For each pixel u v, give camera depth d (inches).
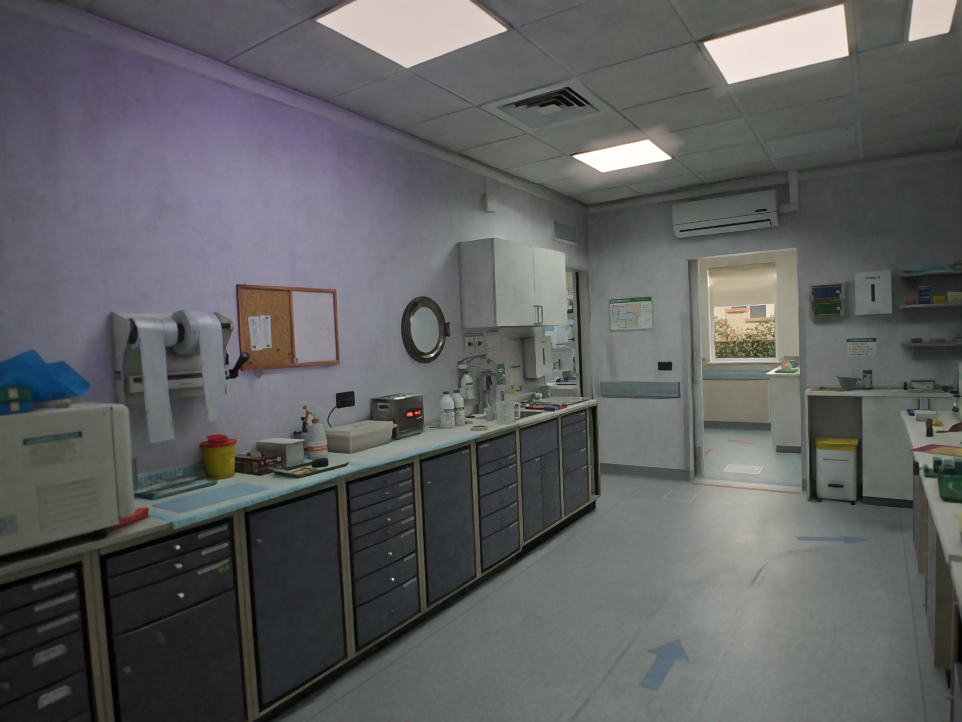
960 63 114.61
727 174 197.63
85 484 66.52
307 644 92.37
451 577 123.92
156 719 72.28
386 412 130.14
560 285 189.77
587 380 238.14
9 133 77.84
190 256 99.57
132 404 91.23
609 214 232.55
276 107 114.46
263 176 111.87
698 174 197.47
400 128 143.10
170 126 96.77
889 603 116.38
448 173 160.84
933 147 172.18
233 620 81.93
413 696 94.18
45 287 81.46
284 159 115.95
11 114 78.01
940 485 74.45
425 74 113.56
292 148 117.59
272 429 112.76
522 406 179.07
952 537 56.86
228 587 81.59
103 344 87.82
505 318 161.40
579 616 119.00
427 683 97.71
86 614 66.84
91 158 86.59
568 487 172.28
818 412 195.30
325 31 95.74
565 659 103.24
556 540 164.13
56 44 82.53
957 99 133.95
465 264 162.59
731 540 157.14
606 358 236.45
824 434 194.61
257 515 85.75
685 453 220.76
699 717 85.39
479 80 117.35
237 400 106.64
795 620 112.24
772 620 112.83
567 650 106.21
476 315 161.44
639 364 229.01
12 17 77.92
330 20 91.54
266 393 111.80
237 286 106.46
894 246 180.88
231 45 98.44
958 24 98.87
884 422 175.44
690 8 92.99
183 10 87.04
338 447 117.27
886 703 85.37
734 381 327.40
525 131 149.22
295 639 90.50
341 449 116.96
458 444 127.25
